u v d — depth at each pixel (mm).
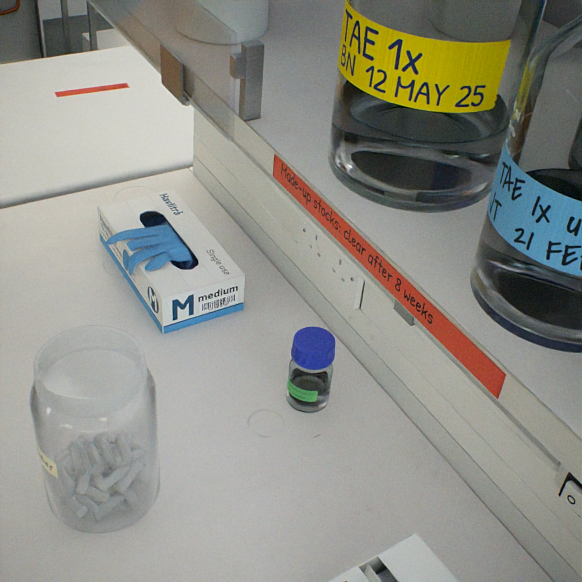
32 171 1515
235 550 890
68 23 3305
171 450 989
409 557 808
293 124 529
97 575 855
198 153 1429
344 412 1058
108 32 3331
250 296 1223
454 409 967
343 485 968
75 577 852
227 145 1318
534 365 370
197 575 864
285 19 665
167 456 982
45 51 3545
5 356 1089
